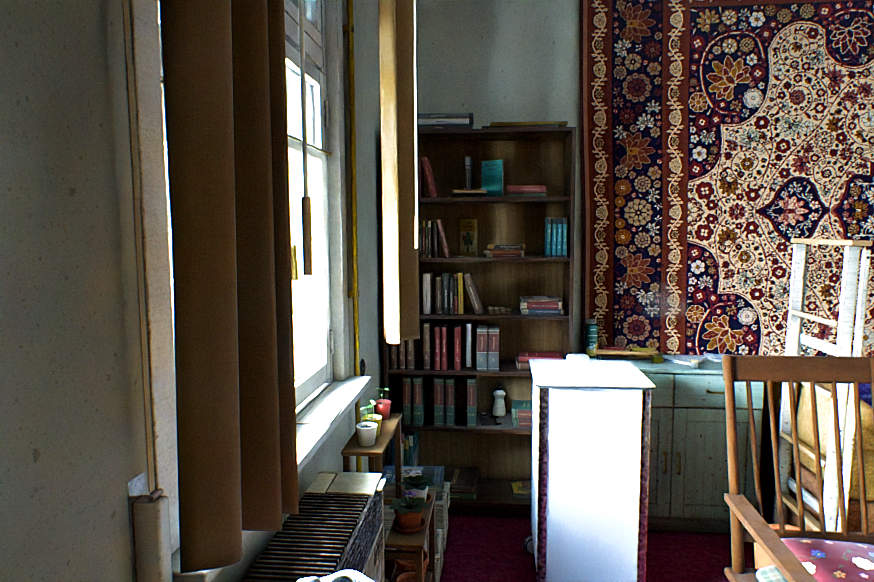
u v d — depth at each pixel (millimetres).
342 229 2257
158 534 974
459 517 3085
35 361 771
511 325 3252
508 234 3206
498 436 3318
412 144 2278
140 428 1000
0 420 717
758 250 3106
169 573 1000
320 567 1330
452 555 2727
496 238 3214
